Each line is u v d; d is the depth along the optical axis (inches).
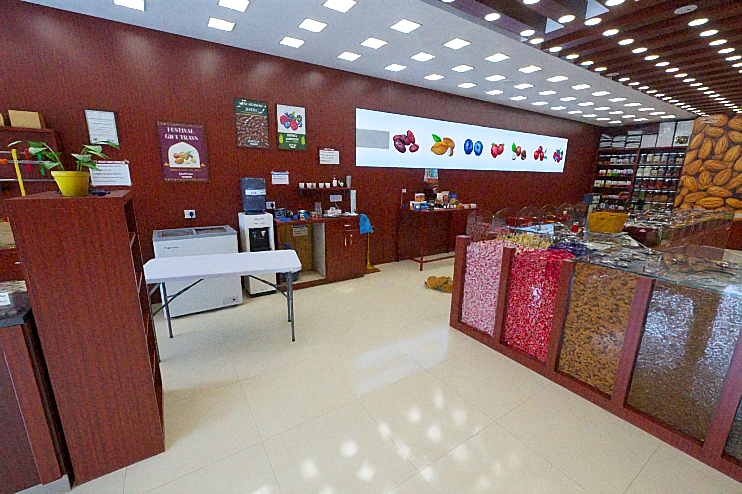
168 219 135.53
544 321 93.16
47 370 55.14
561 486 60.35
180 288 123.08
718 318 63.26
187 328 118.16
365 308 138.16
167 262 102.48
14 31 101.78
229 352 103.01
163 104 126.65
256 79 143.36
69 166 115.23
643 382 74.57
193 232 128.80
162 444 65.79
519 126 256.50
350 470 62.89
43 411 52.91
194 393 83.84
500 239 123.42
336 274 167.56
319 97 161.00
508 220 268.59
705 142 268.87
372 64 155.60
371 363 98.34
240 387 86.45
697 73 160.96
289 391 85.20
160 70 123.99
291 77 151.54
